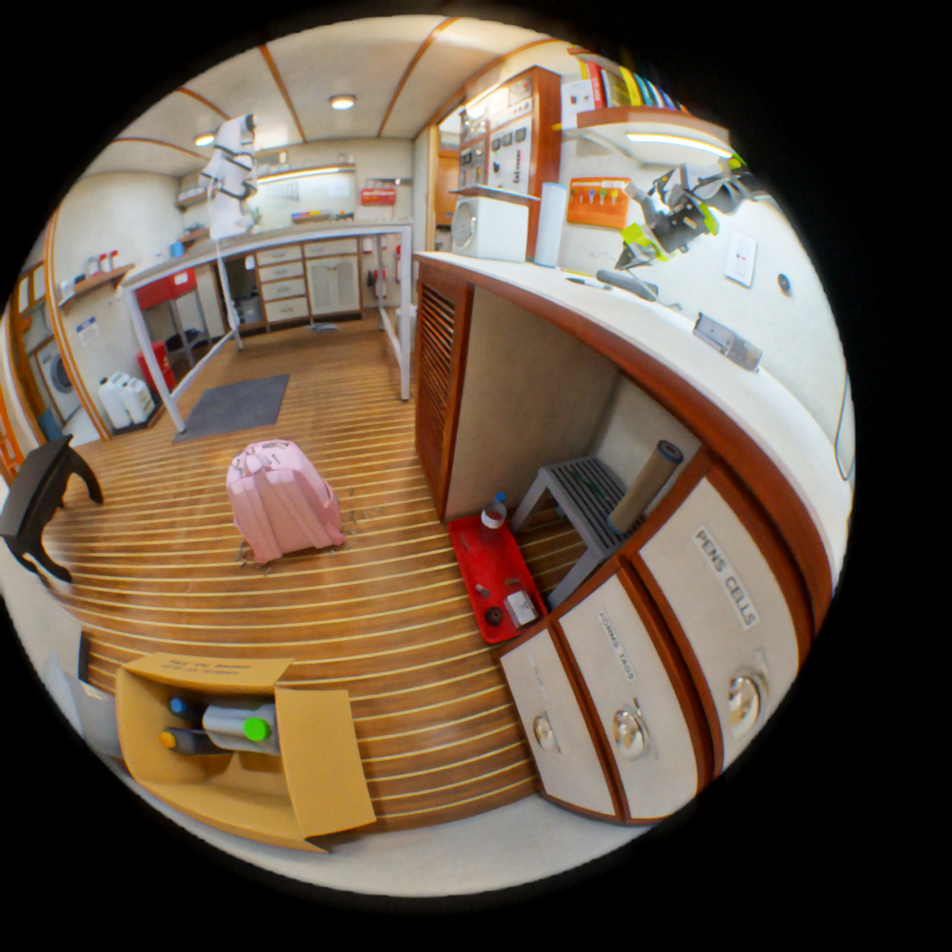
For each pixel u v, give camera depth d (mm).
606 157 436
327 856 143
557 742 300
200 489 1037
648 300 482
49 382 1163
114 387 1159
